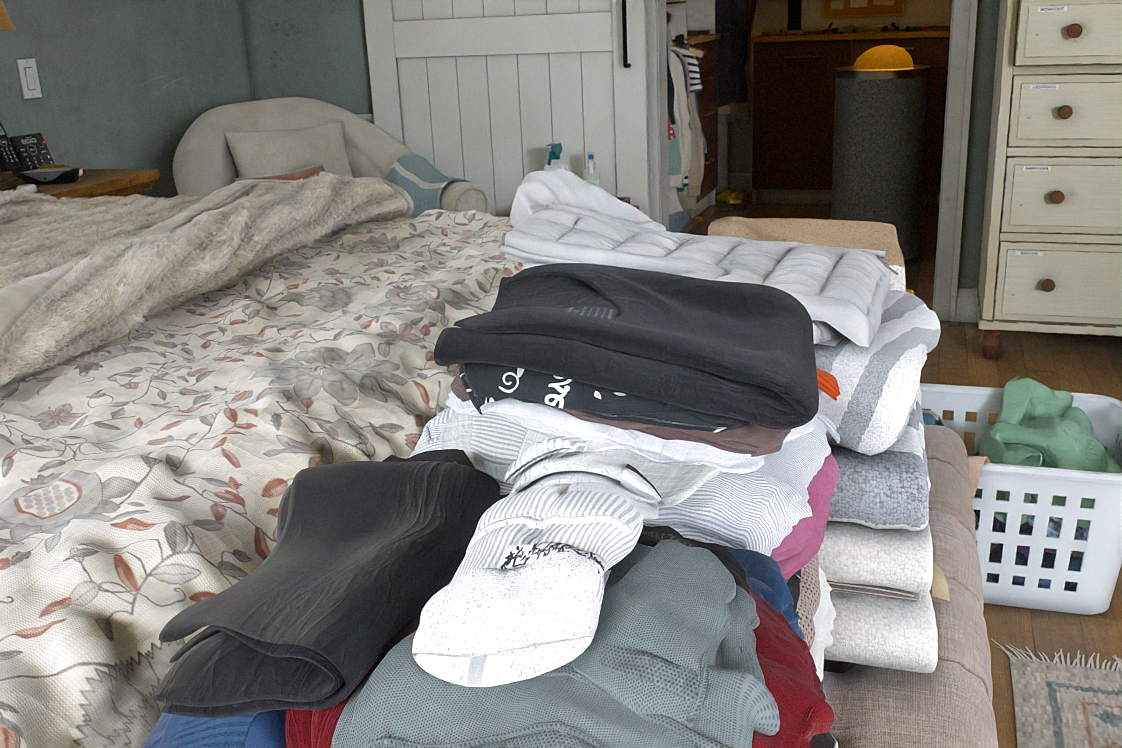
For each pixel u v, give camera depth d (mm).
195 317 1464
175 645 793
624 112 3800
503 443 725
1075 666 1783
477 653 460
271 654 504
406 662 490
